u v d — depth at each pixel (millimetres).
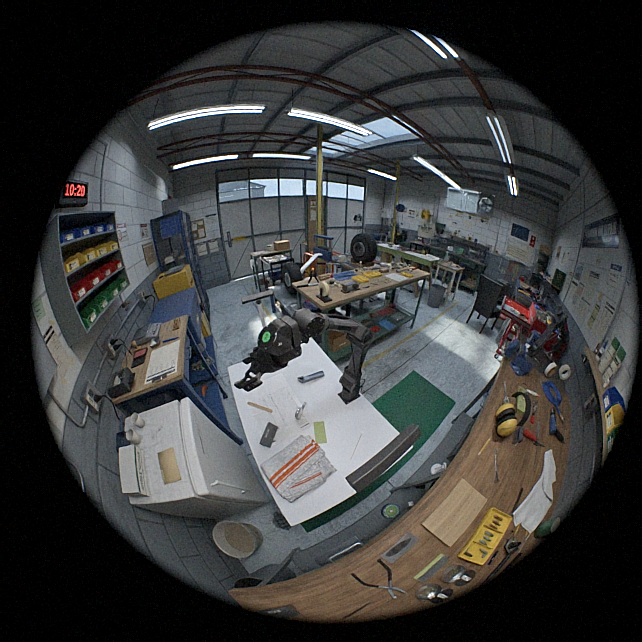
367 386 1722
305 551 418
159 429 441
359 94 877
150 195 1077
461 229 3836
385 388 1696
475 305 2498
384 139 2246
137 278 965
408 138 1906
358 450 630
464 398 1505
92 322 271
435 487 340
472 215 3386
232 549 318
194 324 1213
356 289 1515
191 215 2686
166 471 307
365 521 608
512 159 816
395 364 1970
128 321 753
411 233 5247
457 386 1647
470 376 1744
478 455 385
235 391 844
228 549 299
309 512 401
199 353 1194
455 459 414
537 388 549
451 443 995
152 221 1248
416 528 234
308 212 3130
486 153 1393
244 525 497
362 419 757
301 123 1630
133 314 843
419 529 229
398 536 223
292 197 3915
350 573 126
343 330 526
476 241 3519
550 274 1762
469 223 3562
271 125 1462
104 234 325
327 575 120
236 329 2451
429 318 2815
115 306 598
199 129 1000
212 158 1680
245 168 2817
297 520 367
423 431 1270
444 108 761
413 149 2369
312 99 996
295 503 428
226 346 2132
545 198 1394
